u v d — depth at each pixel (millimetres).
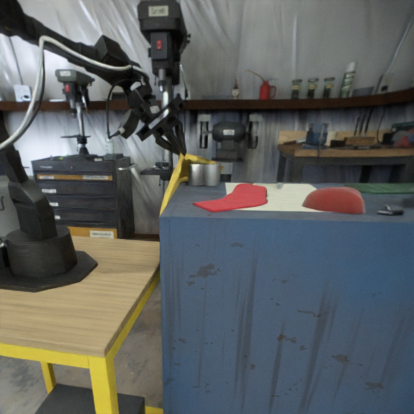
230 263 559
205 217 530
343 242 521
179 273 579
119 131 682
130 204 2852
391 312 563
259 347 626
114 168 2388
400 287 542
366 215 538
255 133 2352
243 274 565
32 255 617
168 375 683
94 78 2503
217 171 790
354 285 550
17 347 485
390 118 2617
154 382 1435
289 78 2569
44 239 627
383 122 2632
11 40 2539
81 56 564
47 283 617
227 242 544
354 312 571
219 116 2747
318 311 578
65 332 486
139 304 604
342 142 2187
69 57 563
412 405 641
